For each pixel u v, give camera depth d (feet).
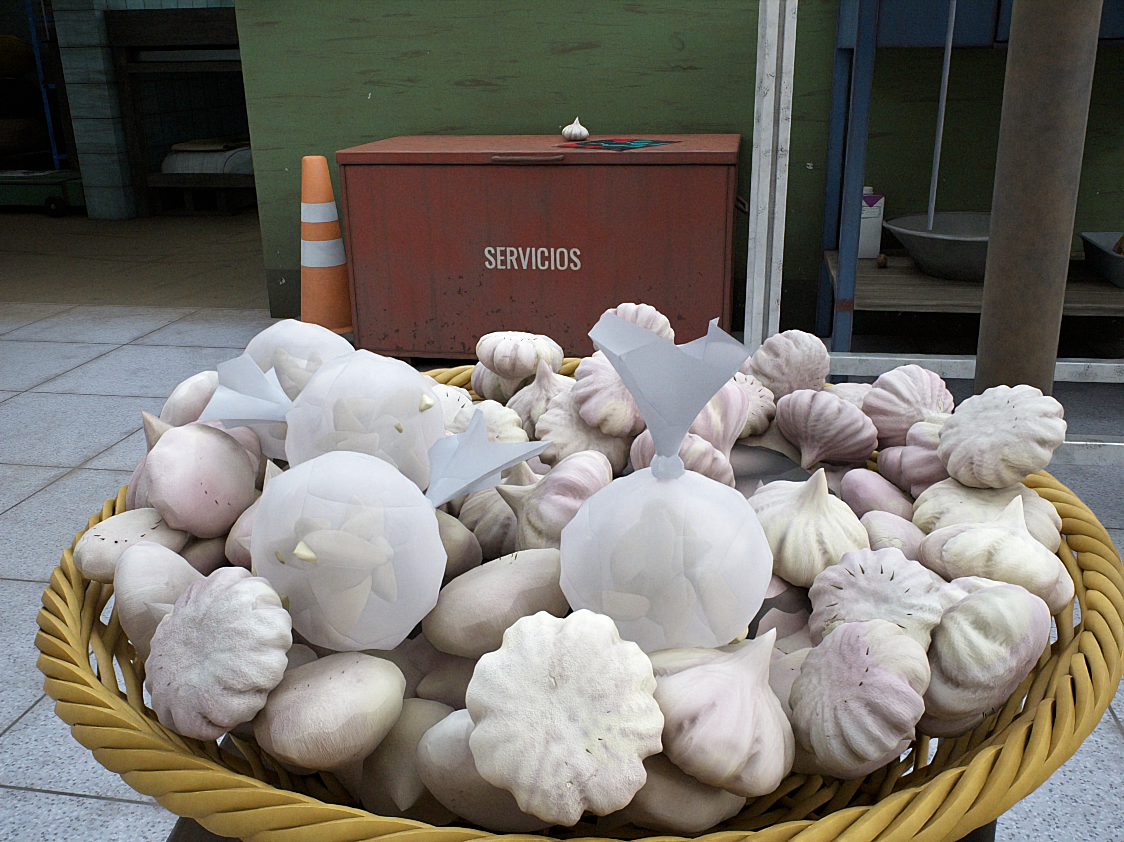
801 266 8.562
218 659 0.918
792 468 1.566
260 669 0.915
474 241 7.443
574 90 8.417
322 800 1.299
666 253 7.220
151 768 0.937
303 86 8.814
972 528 1.199
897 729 0.873
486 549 1.277
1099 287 6.916
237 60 14.943
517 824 0.949
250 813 0.872
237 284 11.057
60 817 3.315
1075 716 0.985
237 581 0.959
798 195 8.375
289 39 8.700
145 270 11.882
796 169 8.310
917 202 8.227
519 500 1.200
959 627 0.979
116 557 1.234
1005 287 1.726
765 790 0.867
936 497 1.364
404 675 1.097
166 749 0.954
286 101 8.885
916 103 7.985
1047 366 1.760
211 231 14.473
